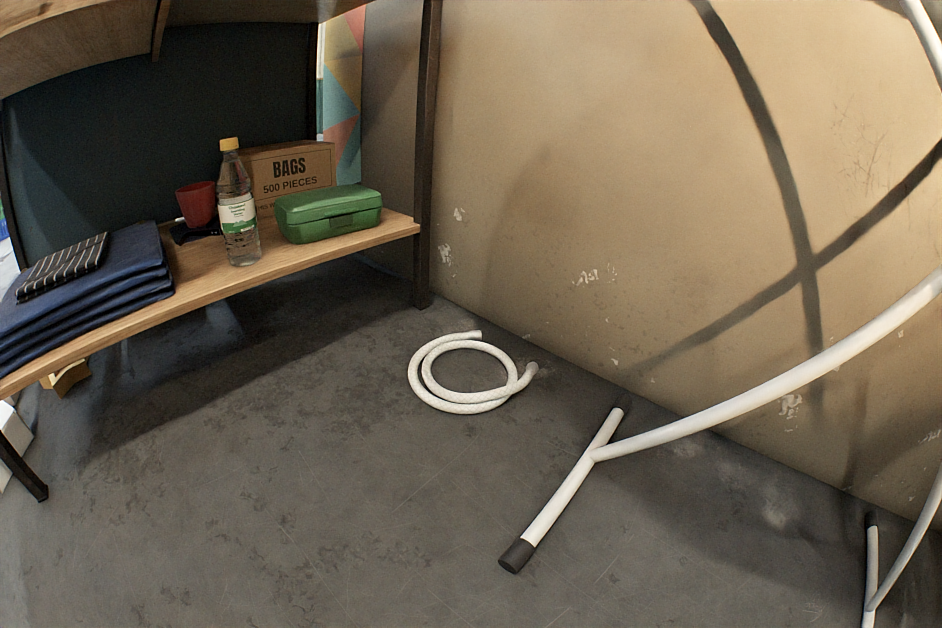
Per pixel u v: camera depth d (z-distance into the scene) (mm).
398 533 372
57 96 318
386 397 587
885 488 263
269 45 732
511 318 776
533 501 428
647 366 592
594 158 535
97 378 461
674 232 489
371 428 522
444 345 704
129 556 216
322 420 522
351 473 443
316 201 608
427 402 574
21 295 221
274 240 622
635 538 367
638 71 432
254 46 701
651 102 440
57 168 393
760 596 240
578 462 469
